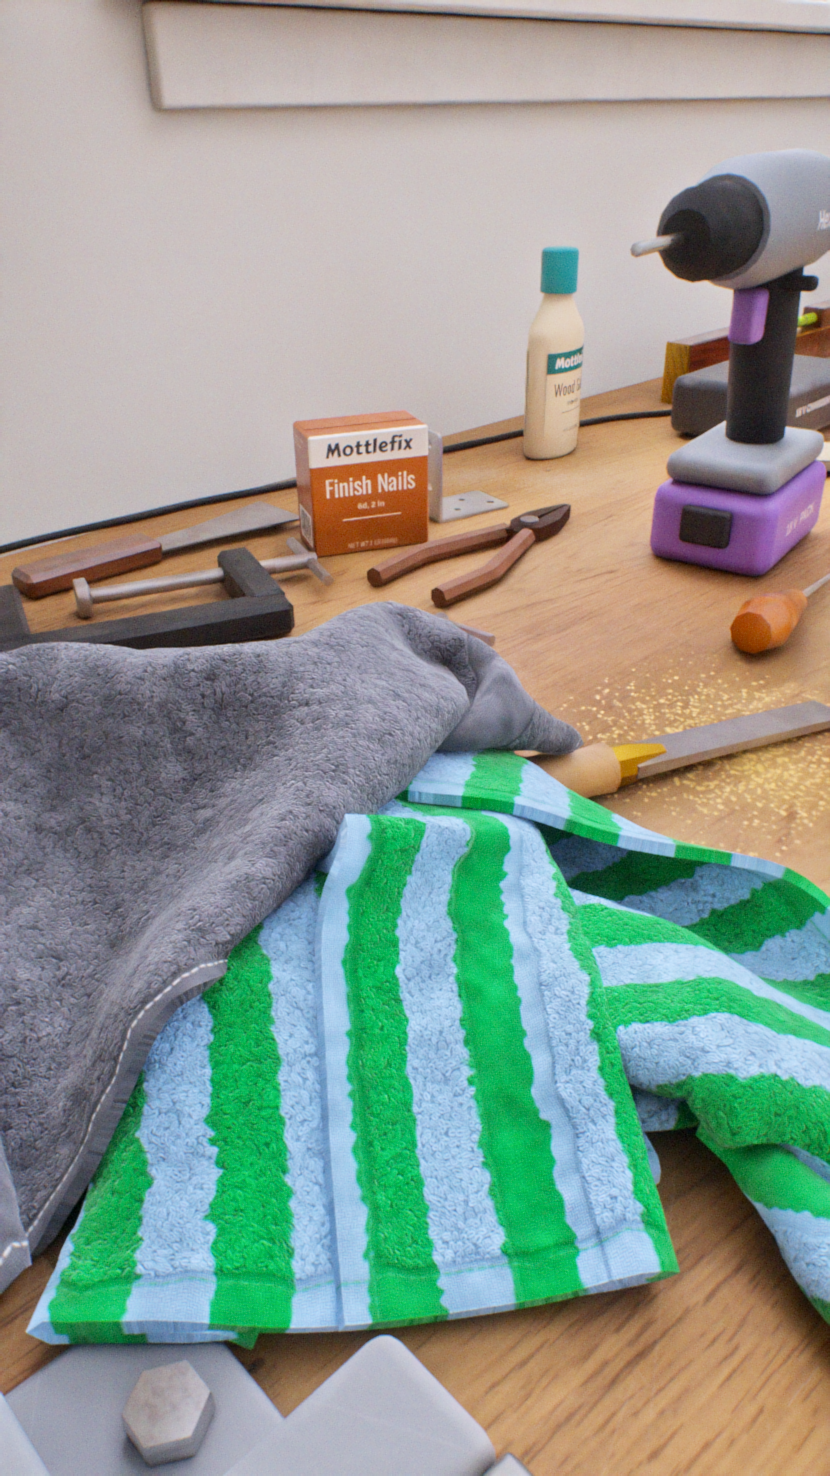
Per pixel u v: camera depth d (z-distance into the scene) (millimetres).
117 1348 231
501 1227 257
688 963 302
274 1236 244
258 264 753
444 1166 266
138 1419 211
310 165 753
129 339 707
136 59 646
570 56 862
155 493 763
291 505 763
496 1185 264
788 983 332
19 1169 278
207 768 346
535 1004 287
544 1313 251
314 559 632
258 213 738
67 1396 223
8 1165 278
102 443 721
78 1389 224
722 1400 233
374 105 770
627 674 529
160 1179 256
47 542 720
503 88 828
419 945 300
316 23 702
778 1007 294
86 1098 271
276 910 303
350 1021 278
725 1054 268
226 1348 232
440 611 599
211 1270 236
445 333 897
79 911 331
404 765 334
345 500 660
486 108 841
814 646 553
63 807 352
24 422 679
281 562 629
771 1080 263
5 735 360
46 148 629
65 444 703
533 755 422
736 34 991
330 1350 244
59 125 629
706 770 452
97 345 694
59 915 329
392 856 297
